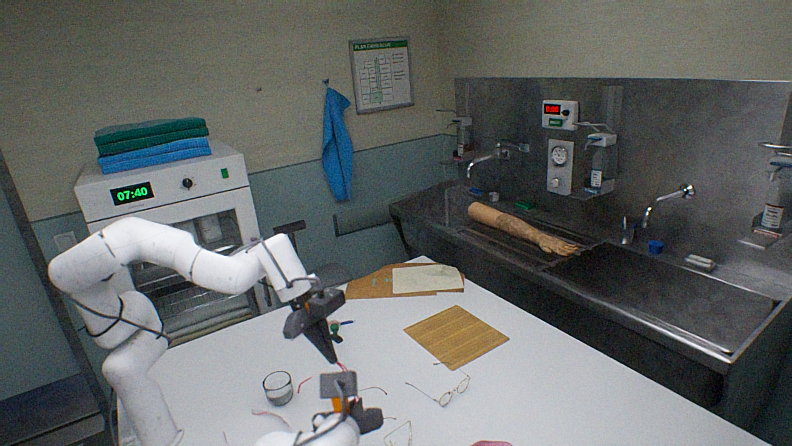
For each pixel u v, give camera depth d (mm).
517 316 1553
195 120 1770
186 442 1140
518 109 2312
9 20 1663
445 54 2722
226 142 2251
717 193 1577
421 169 2959
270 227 2506
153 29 1941
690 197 1659
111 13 1840
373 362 1390
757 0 1324
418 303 1696
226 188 1785
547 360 1322
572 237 2083
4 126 1749
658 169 1749
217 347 1536
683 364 1326
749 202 1492
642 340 1433
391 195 2888
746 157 1464
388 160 2801
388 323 1587
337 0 2347
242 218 1856
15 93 1739
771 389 1542
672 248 1784
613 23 1758
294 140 2440
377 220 2858
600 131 1895
